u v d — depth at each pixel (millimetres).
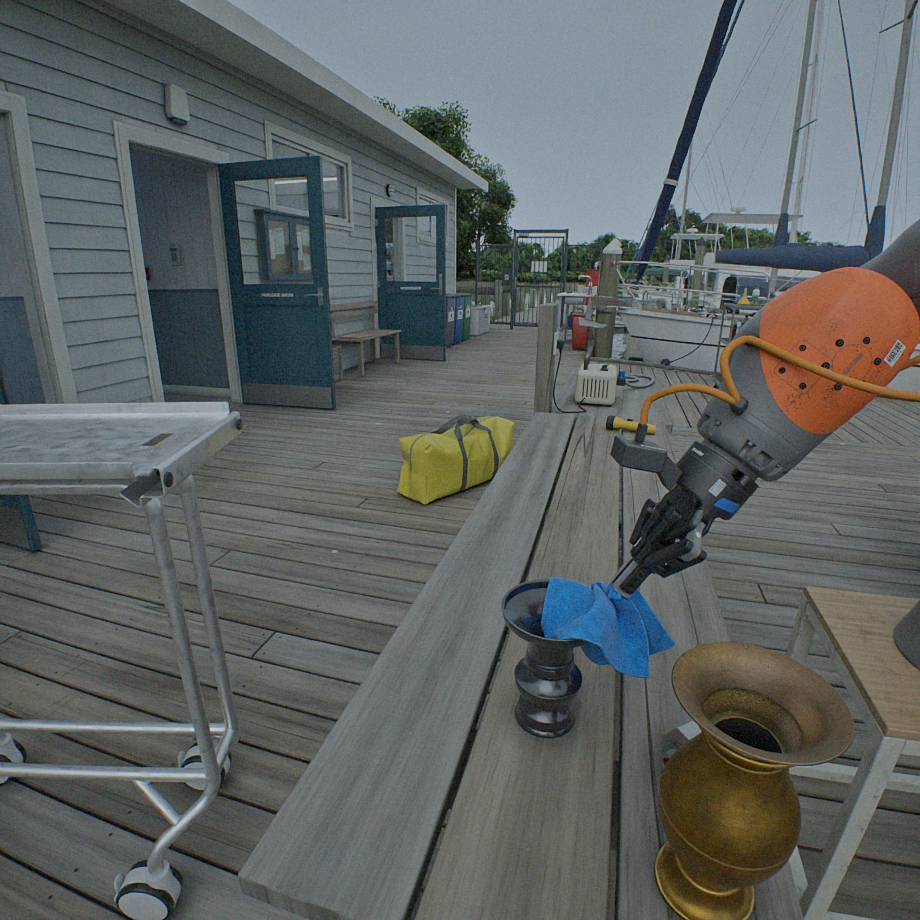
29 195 2897
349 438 3958
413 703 632
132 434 830
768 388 466
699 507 505
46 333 3124
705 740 379
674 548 498
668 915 407
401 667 692
